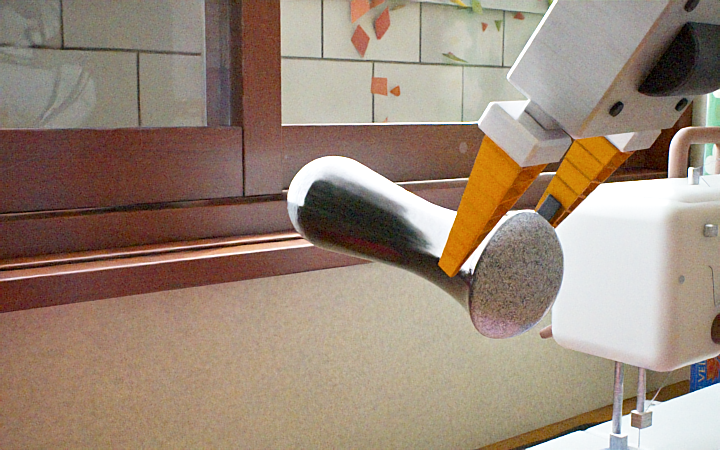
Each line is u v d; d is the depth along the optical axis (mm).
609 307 639
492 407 958
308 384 801
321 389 811
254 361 763
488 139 357
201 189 763
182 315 716
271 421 780
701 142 758
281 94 803
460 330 916
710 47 338
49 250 674
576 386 1046
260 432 774
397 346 864
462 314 915
